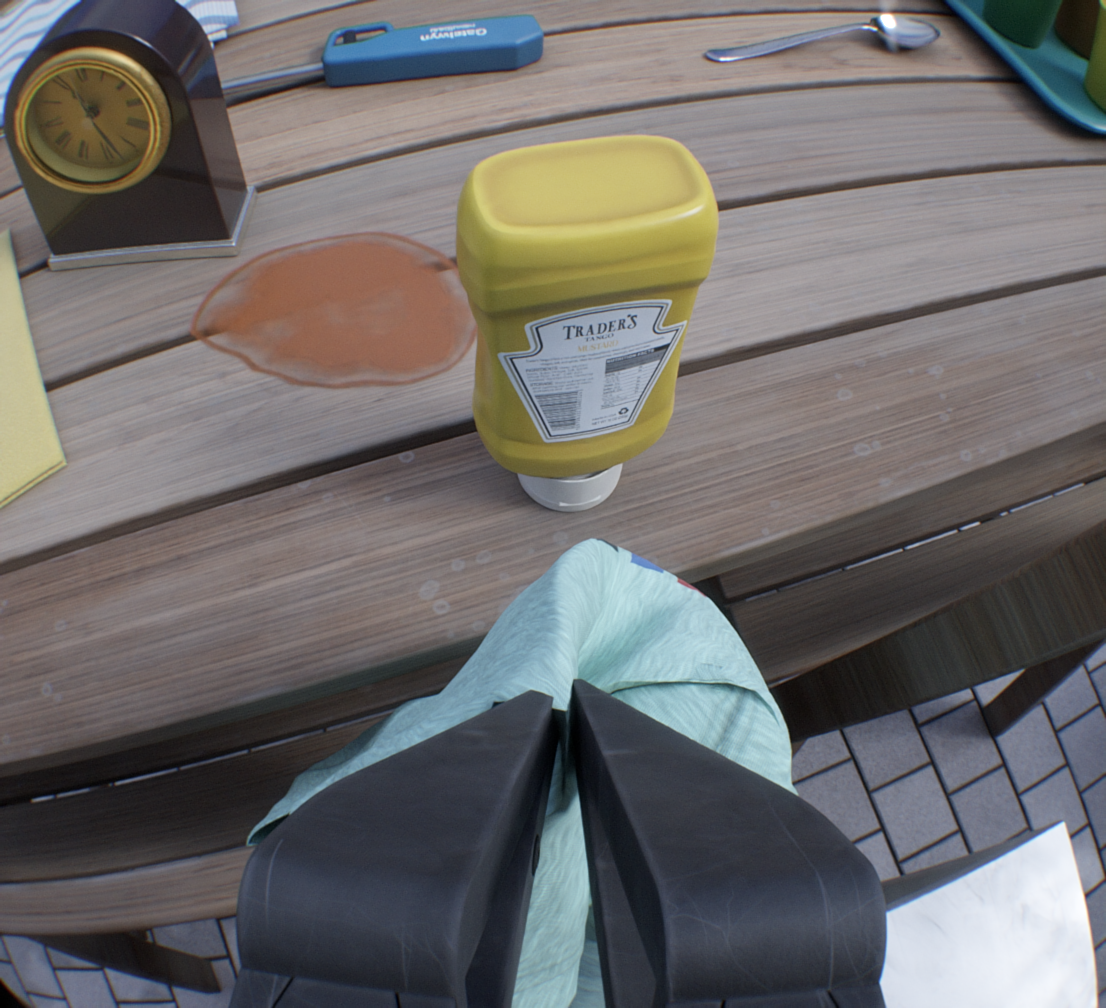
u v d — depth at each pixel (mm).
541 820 124
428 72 469
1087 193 470
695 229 226
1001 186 461
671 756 102
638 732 112
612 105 468
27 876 501
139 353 378
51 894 176
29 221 417
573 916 158
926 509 688
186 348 374
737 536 342
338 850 72
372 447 356
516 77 477
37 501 333
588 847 120
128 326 380
